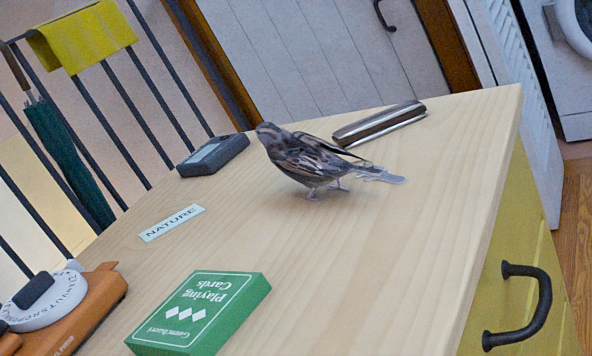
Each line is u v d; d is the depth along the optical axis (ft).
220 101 5.939
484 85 3.983
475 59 3.889
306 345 1.227
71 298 1.518
